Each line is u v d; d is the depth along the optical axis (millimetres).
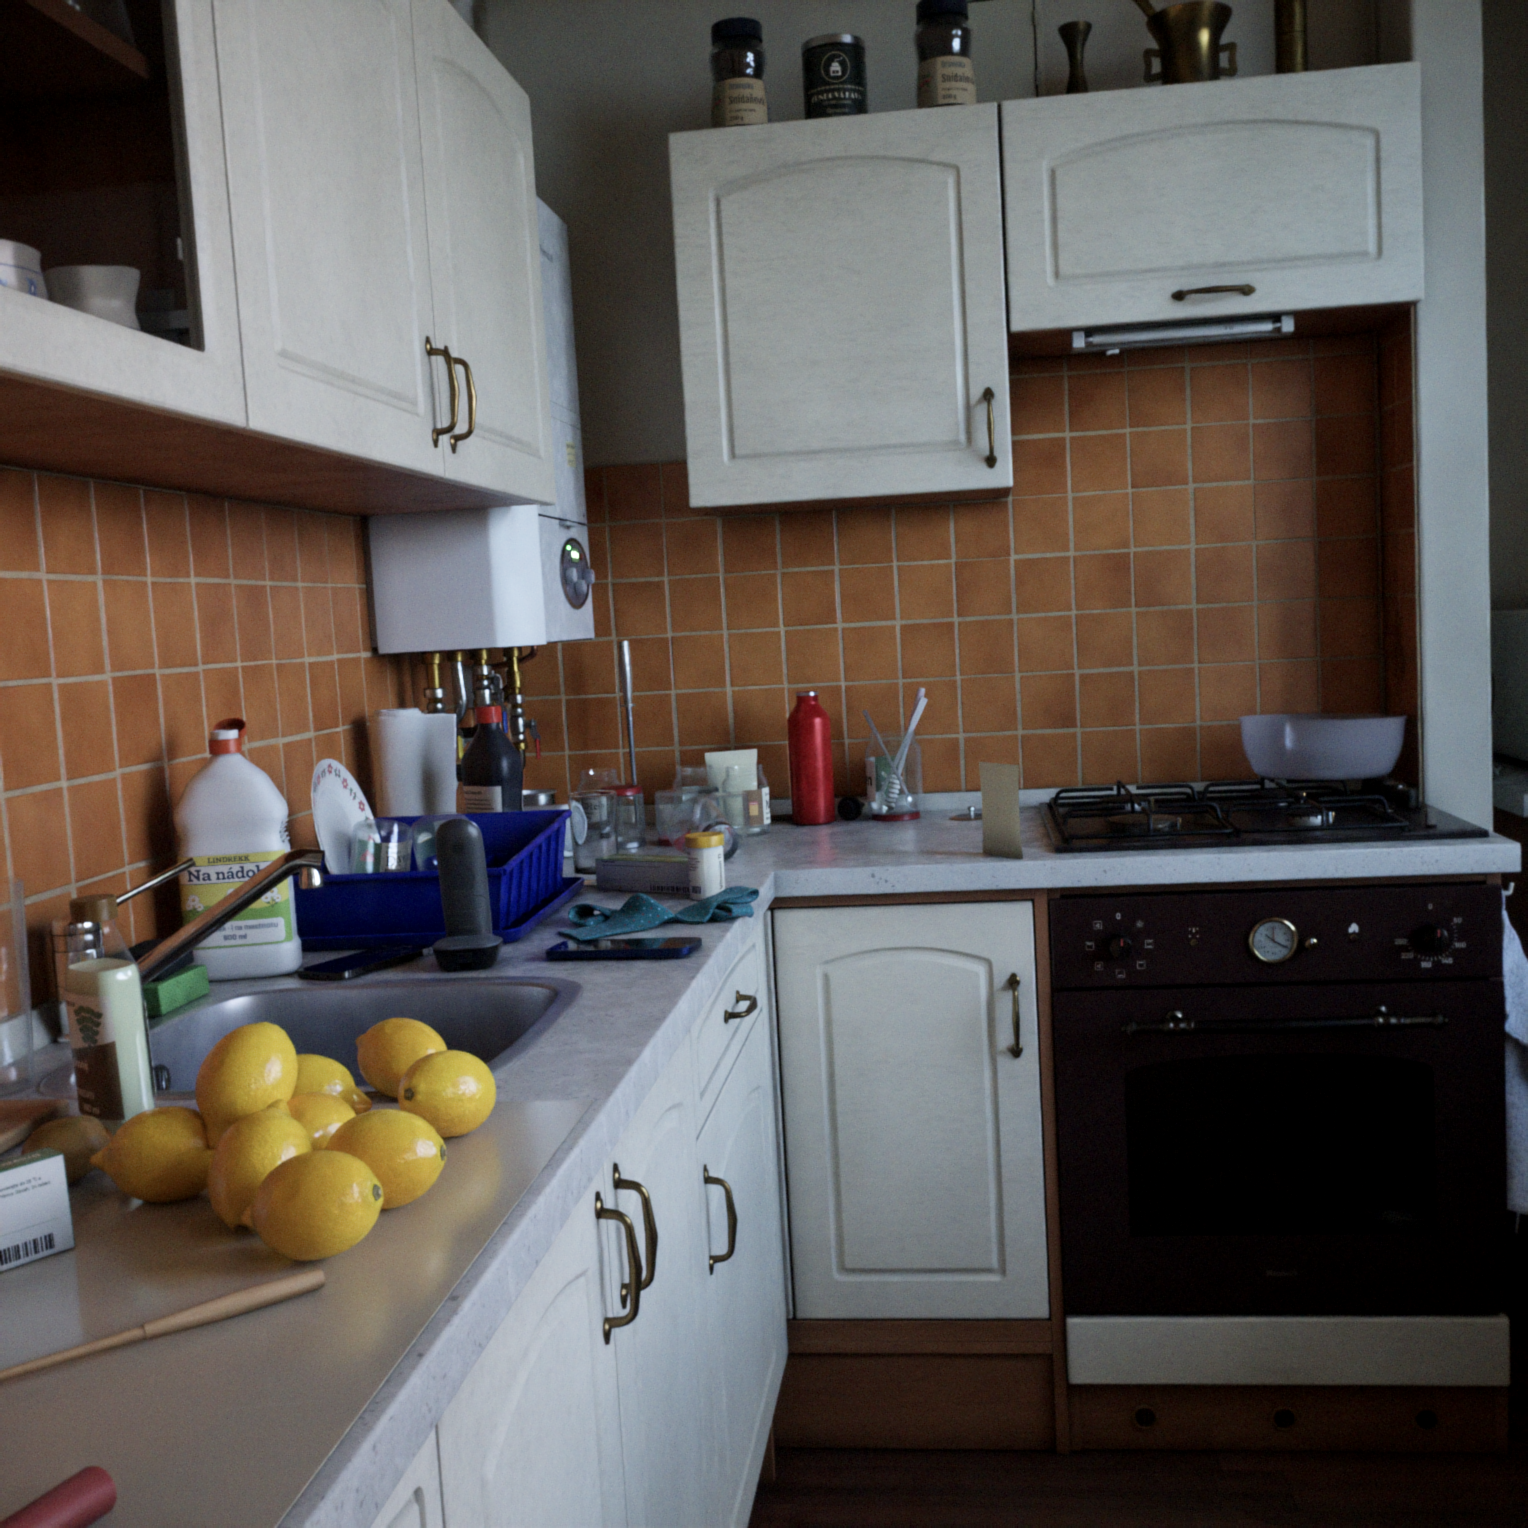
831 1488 2222
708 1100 1731
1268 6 2592
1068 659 2728
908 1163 2263
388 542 2337
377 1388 751
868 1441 2319
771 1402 2112
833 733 2790
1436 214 2406
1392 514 2580
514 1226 950
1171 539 2689
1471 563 2450
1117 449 2685
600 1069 1275
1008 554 2723
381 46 1641
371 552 2342
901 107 2678
